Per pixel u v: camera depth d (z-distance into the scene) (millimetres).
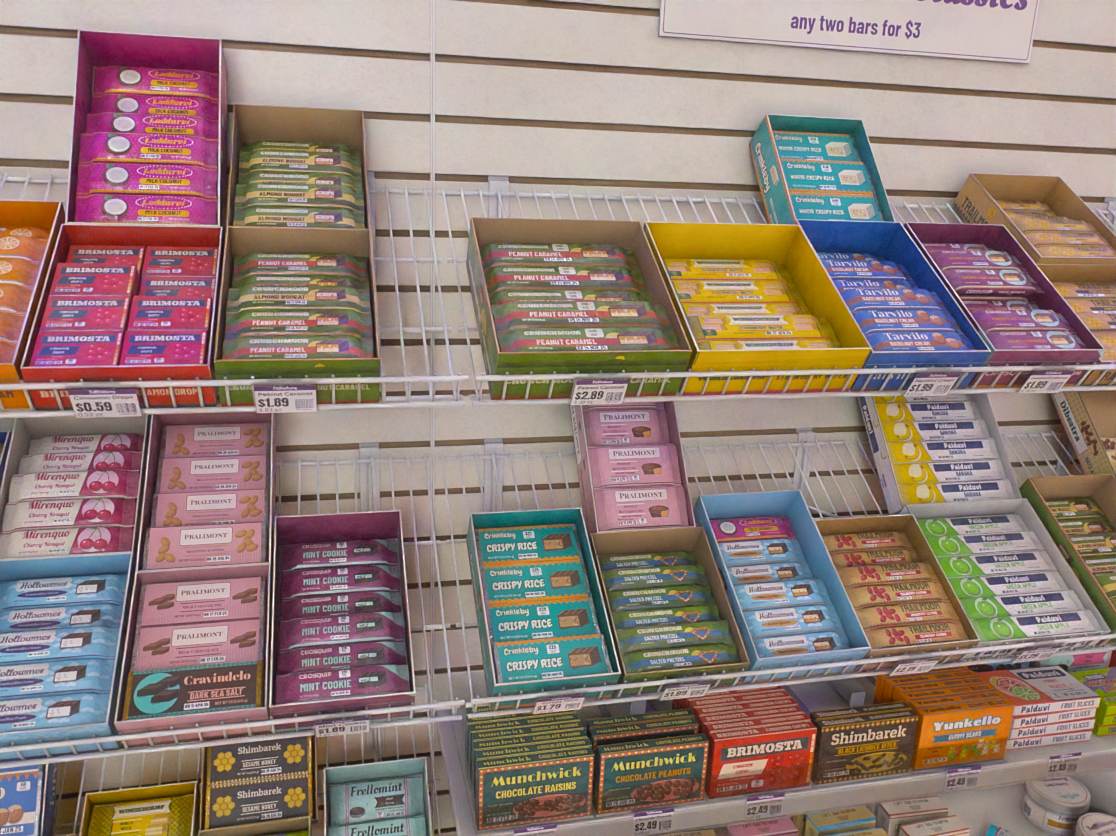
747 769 1270
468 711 1288
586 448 1259
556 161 1272
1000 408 1564
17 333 869
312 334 922
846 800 1320
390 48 1182
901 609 1214
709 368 1002
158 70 1102
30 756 963
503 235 1104
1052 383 1119
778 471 1495
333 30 1161
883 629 1188
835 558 1278
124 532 1104
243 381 882
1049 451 1615
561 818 1219
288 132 1165
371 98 1193
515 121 1257
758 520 1317
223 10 1126
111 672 990
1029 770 1391
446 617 1426
